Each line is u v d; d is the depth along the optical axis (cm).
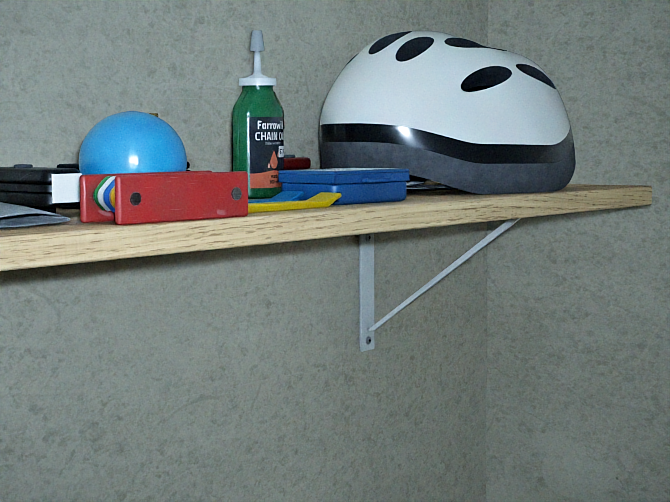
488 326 158.4
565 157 124.1
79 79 109.3
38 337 107.2
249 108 111.4
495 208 112.3
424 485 150.1
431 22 147.0
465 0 152.0
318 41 132.4
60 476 109.6
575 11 149.4
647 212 146.1
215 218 87.5
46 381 108.1
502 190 118.5
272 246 128.5
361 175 103.7
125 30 112.8
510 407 157.5
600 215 149.3
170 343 118.6
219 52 121.7
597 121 148.7
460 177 117.1
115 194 81.6
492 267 157.6
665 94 144.0
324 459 136.1
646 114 145.4
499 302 157.4
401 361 145.6
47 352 108.0
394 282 144.0
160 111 116.4
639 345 147.7
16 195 91.0
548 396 154.5
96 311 111.8
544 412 155.0
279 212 93.6
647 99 145.2
